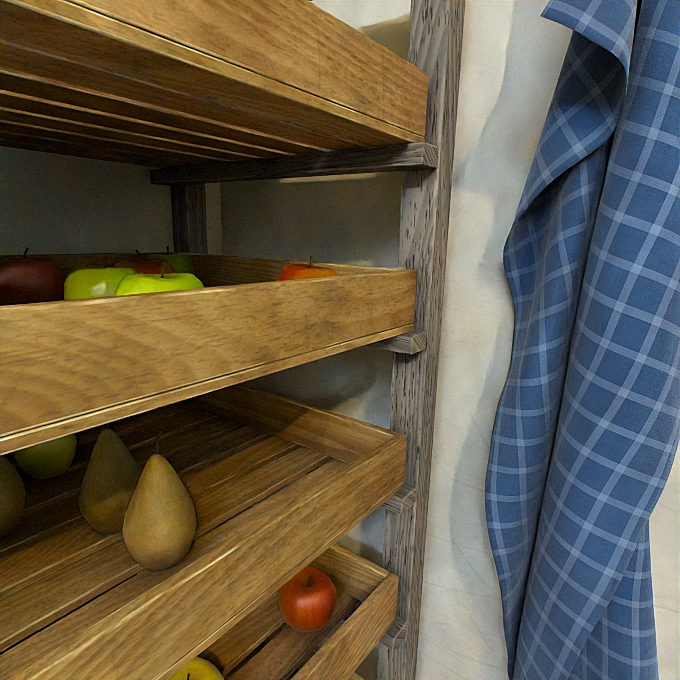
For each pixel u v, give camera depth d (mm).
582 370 446
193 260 747
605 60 418
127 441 667
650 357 408
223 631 362
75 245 686
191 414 770
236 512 516
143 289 342
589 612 465
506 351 598
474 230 597
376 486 526
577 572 466
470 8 556
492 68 552
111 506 440
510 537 543
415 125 473
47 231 654
